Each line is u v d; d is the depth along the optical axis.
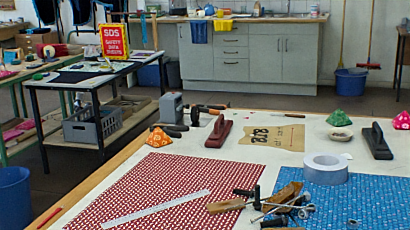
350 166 1.390
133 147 1.609
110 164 1.477
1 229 2.704
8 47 7.002
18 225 2.722
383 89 5.357
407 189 1.236
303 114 1.875
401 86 5.360
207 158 1.489
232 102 5.109
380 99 4.987
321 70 5.604
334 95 5.206
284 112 1.911
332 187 1.265
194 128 1.769
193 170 1.406
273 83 5.340
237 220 1.125
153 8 5.891
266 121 1.812
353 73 5.089
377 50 5.318
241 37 5.206
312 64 5.054
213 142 1.566
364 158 1.441
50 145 3.400
